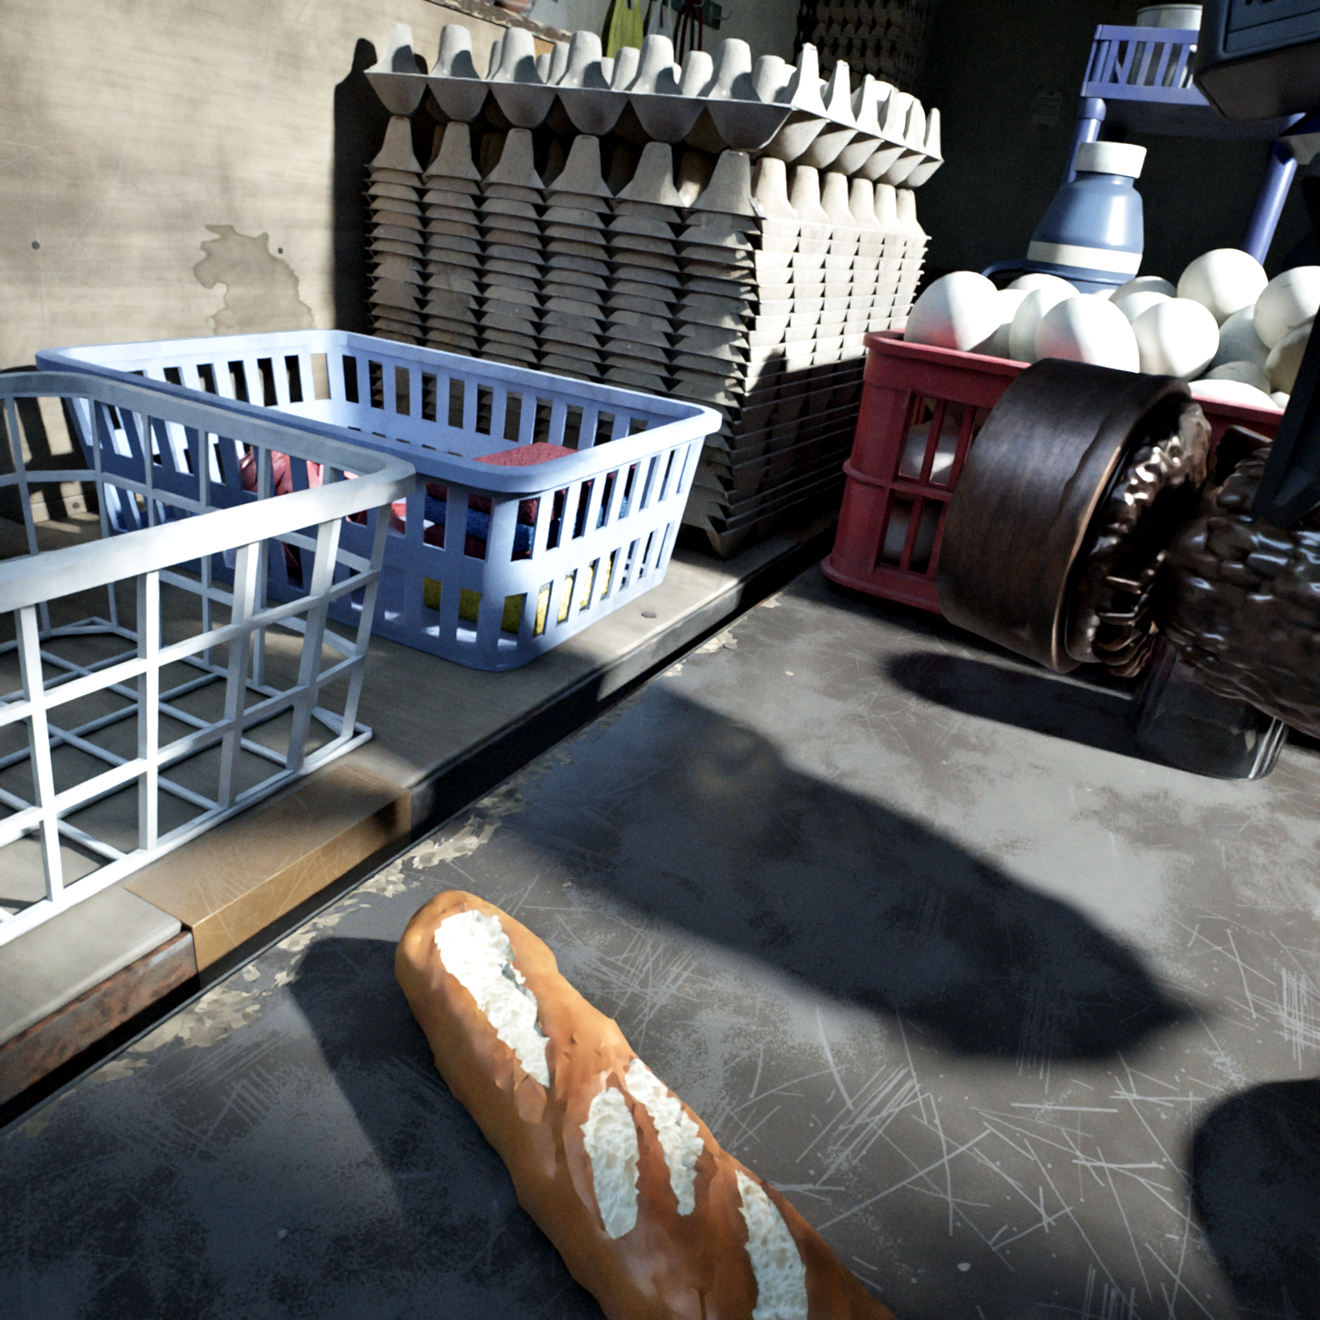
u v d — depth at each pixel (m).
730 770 0.393
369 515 0.431
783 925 0.311
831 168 0.636
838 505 0.778
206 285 0.593
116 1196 0.207
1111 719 0.478
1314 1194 0.243
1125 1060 0.276
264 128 0.596
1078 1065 0.272
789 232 0.550
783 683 0.471
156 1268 0.195
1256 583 0.265
